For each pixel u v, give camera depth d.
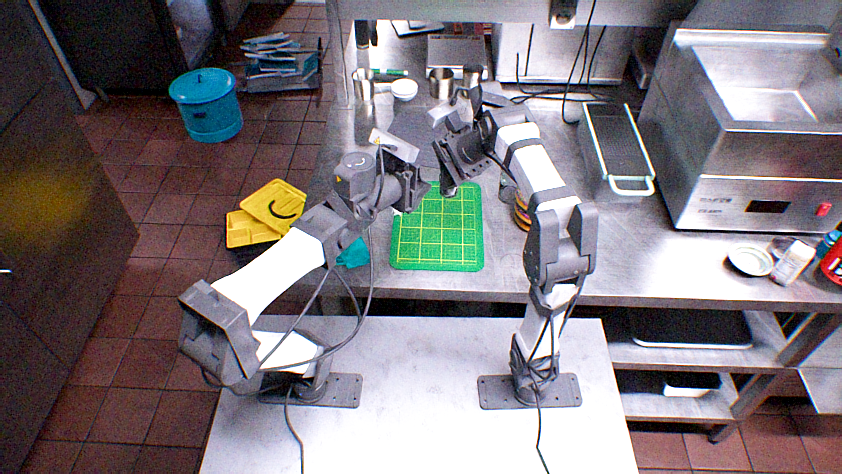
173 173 2.770
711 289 1.219
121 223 2.153
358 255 1.269
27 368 1.666
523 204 1.279
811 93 1.342
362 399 1.078
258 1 4.053
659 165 1.417
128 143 2.935
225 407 1.066
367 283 1.232
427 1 1.446
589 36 1.628
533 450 1.009
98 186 1.997
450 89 1.708
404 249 1.296
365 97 1.707
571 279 0.847
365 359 1.138
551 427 1.038
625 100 1.720
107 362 2.042
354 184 0.871
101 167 2.011
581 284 0.836
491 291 1.218
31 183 1.661
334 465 0.991
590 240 0.789
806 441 1.835
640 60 1.742
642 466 1.783
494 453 1.005
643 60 1.742
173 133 2.993
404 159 0.914
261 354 0.830
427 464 0.992
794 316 1.540
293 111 3.130
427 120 1.044
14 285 1.605
